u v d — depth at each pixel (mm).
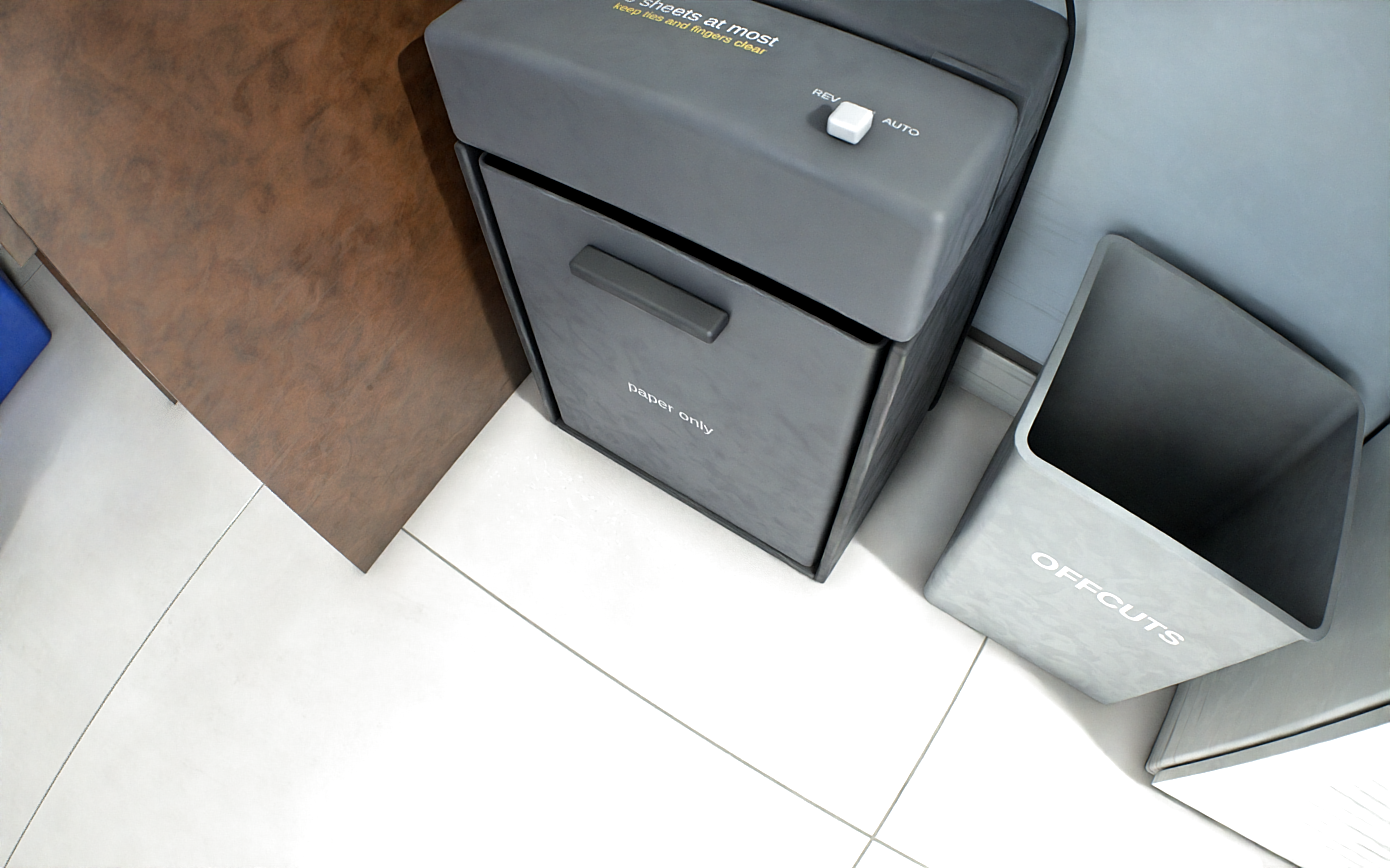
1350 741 413
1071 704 775
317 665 818
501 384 926
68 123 327
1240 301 593
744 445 687
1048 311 766
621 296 552
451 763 771
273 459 641
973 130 391
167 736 776
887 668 804
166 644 826
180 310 477
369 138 552
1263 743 534
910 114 397
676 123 411
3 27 256
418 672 815
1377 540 488
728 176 422
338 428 703
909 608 832
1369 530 508
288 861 719
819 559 830
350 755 774
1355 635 463
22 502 916
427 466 873
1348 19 342
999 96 406
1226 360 603
